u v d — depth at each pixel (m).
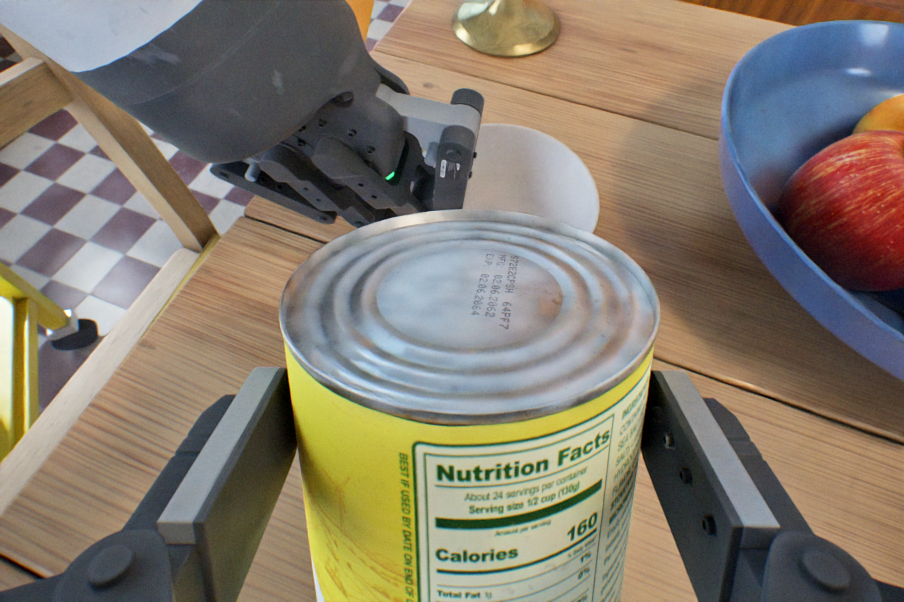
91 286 1.086
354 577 0.093
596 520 0.091
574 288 0.111
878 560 0.214
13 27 0.125
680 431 0.092
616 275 0.116
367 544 0.088
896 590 0.069
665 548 0.214
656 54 0.426
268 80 0.145
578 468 0.083
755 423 0.247
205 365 0.254
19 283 0.839
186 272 0.599
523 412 0.075
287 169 0.197
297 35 0.147
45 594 0.068
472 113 0.181
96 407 0.241
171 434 0.234
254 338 0.264
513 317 0.102
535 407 0.076
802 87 0.346
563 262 0.123
